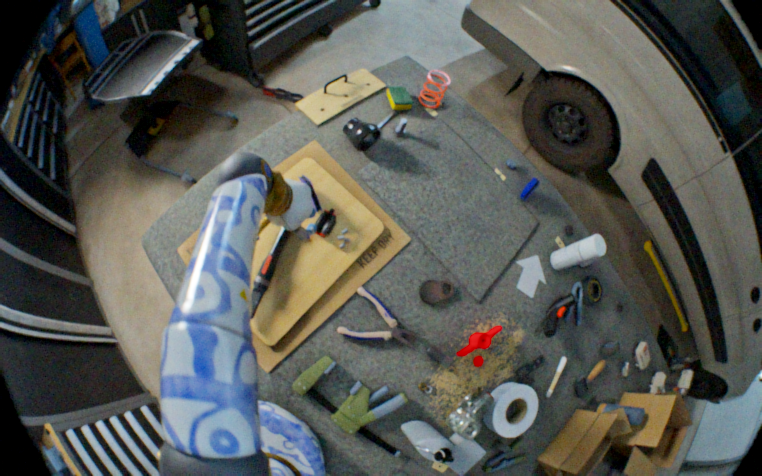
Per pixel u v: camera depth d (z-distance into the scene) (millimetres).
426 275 745
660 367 865
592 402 737
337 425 583
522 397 644
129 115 1431
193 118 1552
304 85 1811
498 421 610
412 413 629
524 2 1249
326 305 663
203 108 1512
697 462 1233
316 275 668
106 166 1287
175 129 1499
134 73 795
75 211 1127
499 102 2201
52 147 880
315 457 474
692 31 1001
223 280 193
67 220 968
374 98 887
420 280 737
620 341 838
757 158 500
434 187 822
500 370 709
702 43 978
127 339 1070
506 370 713
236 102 1658
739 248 859
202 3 1018
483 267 783
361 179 785
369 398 601
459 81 2166
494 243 814
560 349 768
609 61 1131
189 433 117
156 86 776
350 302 683
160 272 586
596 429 561
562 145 1910
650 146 1245
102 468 313
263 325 604
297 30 1595
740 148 619
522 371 721
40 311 448
